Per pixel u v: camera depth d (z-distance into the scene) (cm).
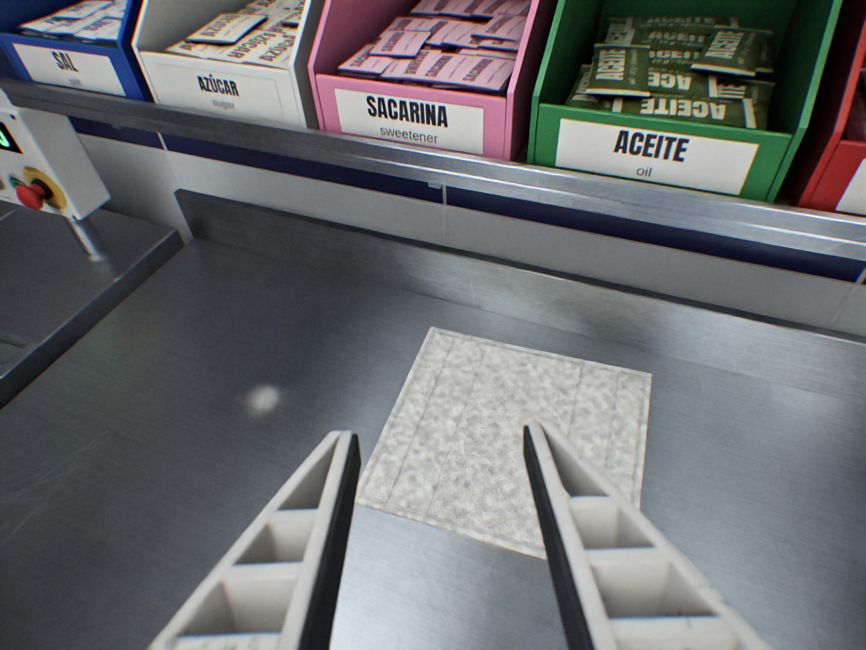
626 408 60.6
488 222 70.6
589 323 67.0
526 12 45.8
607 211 36.7
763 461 55.9
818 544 50.2
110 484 58.2
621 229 63.9
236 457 59.6
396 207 74.9
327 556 8.2
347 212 79.1
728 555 49.9
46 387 67.7
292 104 42.1
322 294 76.4
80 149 72.8
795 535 50.8
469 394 63.0
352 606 48.7
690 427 59.0
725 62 36.9
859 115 33.1
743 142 31.7
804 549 49.9
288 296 76.5
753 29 40.7
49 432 63.2
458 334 69.4
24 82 51.5
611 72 36.6
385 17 46.6
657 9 45.8
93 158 93.7
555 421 59.9
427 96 37.3
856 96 34.9
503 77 37.9
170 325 73.9
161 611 49.3
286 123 43.6
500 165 37.4
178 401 65.2
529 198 38.3
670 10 45.5
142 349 71.2
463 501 54.2
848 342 55.5
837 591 47.5
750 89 36.2
